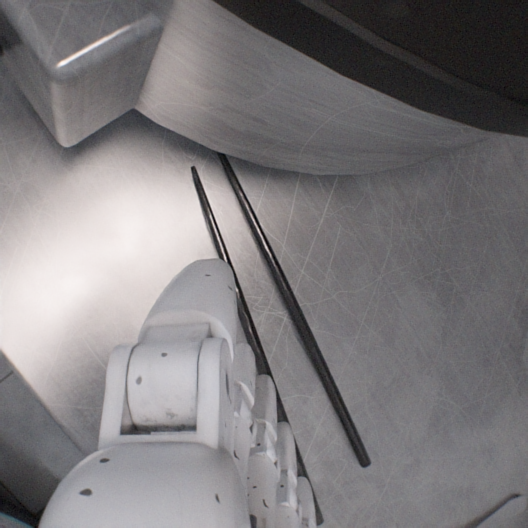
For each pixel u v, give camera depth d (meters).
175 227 0.257
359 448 0.287
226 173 0.263
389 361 0.305
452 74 0.109
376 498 0.301
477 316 0.333
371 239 0.301
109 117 0.203
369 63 0.110
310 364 0.285
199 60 0.155
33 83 0.160
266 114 0.179
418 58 0.106
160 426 0.056
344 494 0.293
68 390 0.236
